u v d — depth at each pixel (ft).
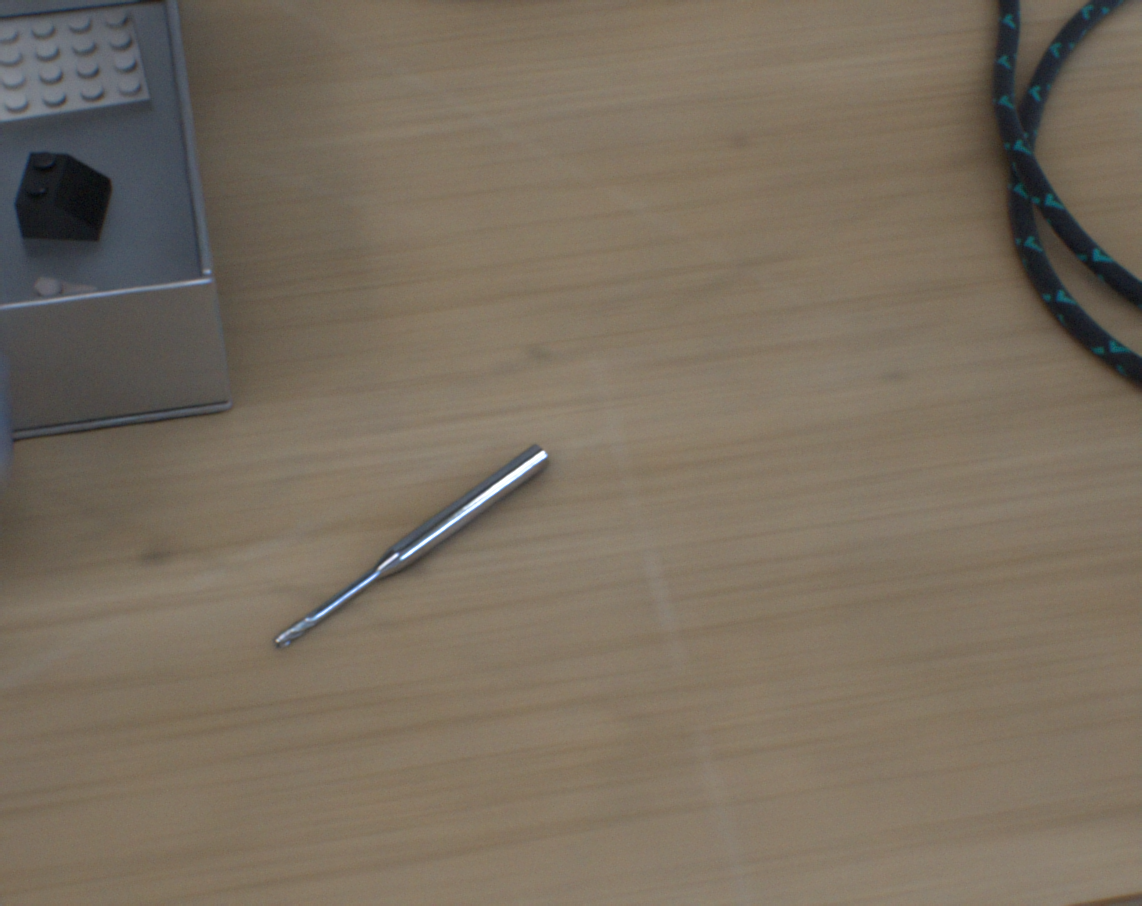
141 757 1.340
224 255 1.611
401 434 1.504
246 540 1.445
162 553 1.438
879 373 1.543
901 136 1.698
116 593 1.418
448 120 1.706
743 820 1.315
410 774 1.334
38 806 1.318
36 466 1.484
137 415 1.503
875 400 1.527
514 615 1.409
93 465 1.485
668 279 1.599
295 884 1.286
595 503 1.467
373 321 1.571
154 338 1.455
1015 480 1.483
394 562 1.420
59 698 1.366
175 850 1.300
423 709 1.363
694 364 1.547
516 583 1.425
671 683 1.377
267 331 1.564
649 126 1.703
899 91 1.731
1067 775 1.337
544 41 1.766
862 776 1.335
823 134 1.699
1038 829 1.313
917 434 1.508
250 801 1.321
